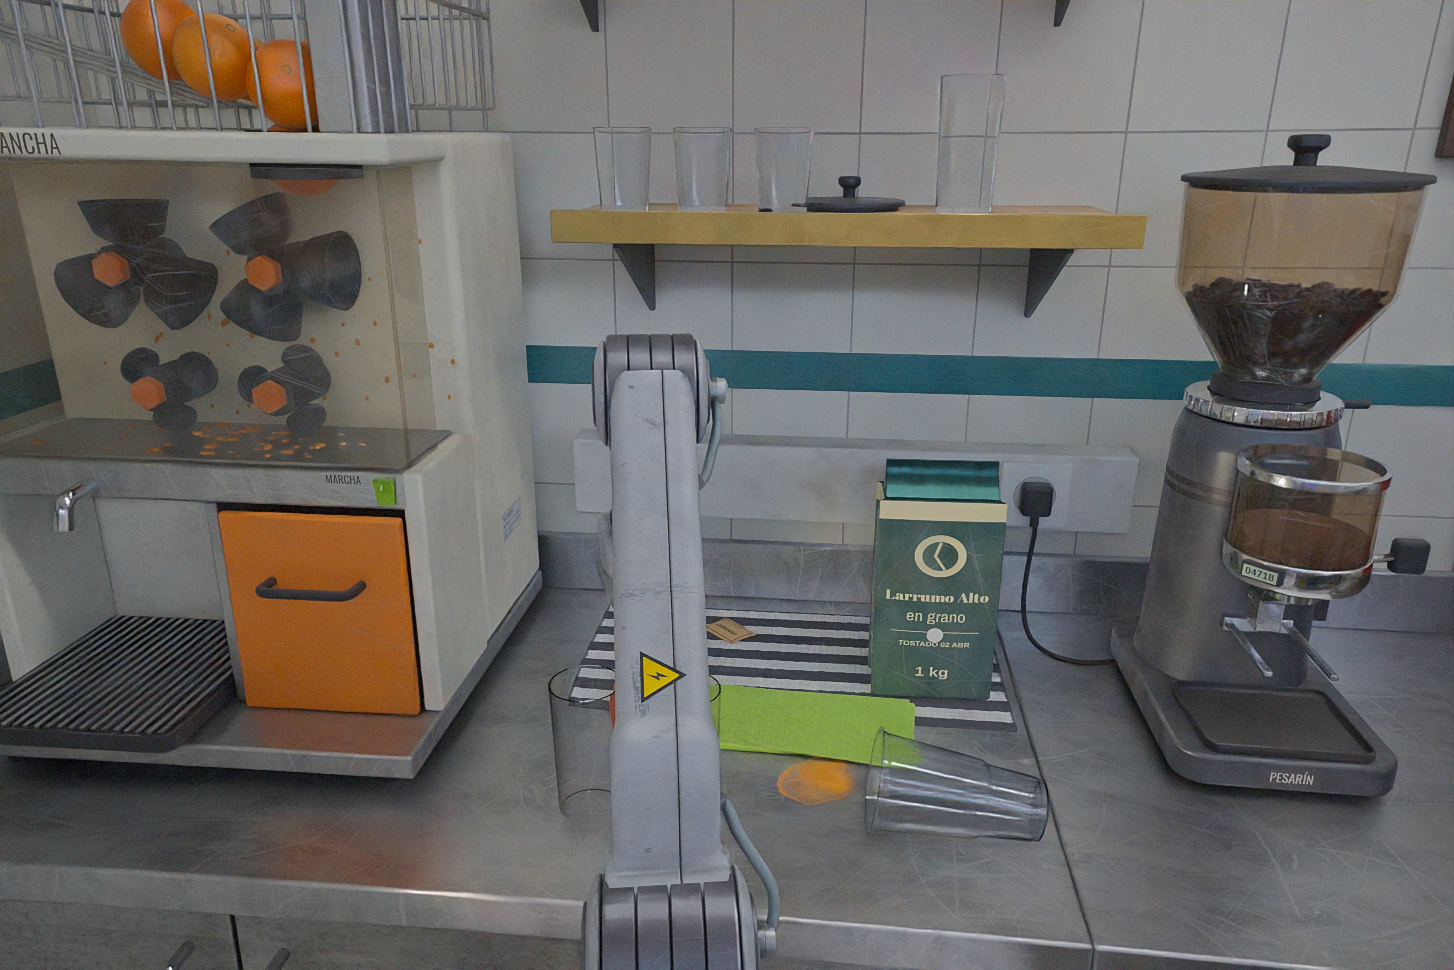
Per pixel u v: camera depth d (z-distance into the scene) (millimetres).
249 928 945
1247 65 1153
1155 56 1160
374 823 957
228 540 1005
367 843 931
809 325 1297
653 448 556
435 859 910
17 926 973
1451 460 1265
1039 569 1353
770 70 1208
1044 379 1284
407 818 963
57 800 994
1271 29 1140
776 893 507
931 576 1110
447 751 1066
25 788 1012
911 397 1312
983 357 1283
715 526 1399
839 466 1296
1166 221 1213
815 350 1307
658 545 534
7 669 1203
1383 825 962
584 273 1308
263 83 883
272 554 1004
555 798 991
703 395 585
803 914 847
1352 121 1160
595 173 1267
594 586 1432
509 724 1113
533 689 1182
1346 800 996
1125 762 1051
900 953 839
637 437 558
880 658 1151
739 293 1294
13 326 1197
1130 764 1047
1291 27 1138
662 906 476
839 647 1276
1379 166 1172
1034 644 1271
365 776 1026
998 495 1094
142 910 951
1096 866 904
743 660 1245
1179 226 1213
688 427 565
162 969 972
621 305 1316
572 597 1413
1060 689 1185
